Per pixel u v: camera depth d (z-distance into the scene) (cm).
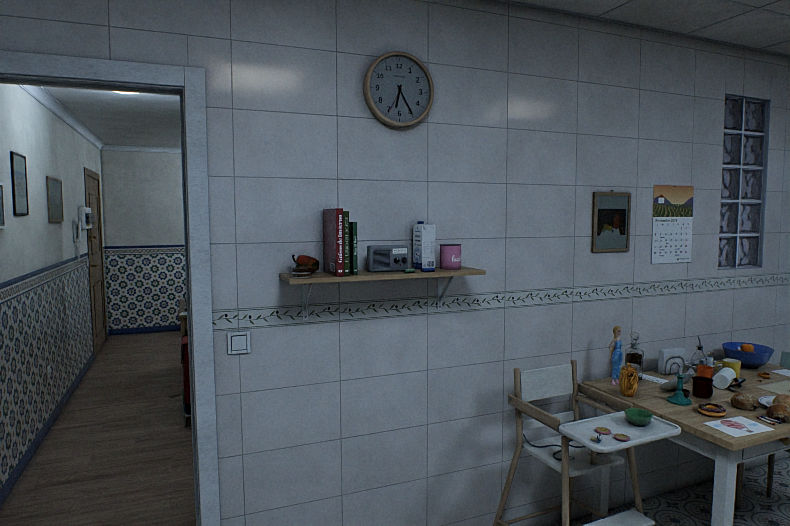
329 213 198.3
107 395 462.2
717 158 291.1
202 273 192.3
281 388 207.9
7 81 169.7
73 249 498.3
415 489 234.4
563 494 203.1
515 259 244.9
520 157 241.7
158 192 709.4
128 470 324.4
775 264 317.7
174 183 716.1
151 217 708.5
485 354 242.8
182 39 184.5
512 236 243.3
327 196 208.9
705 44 281.0
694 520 268.5
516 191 242.3
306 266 197.5
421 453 234.1
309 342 210.7
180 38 184.3
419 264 217.0
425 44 219.6
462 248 233.8
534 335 252.5
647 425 205.6
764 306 316.8
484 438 246.3
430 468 236.5
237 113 193.6
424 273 203.5
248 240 198.6
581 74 251.2
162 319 723.6
